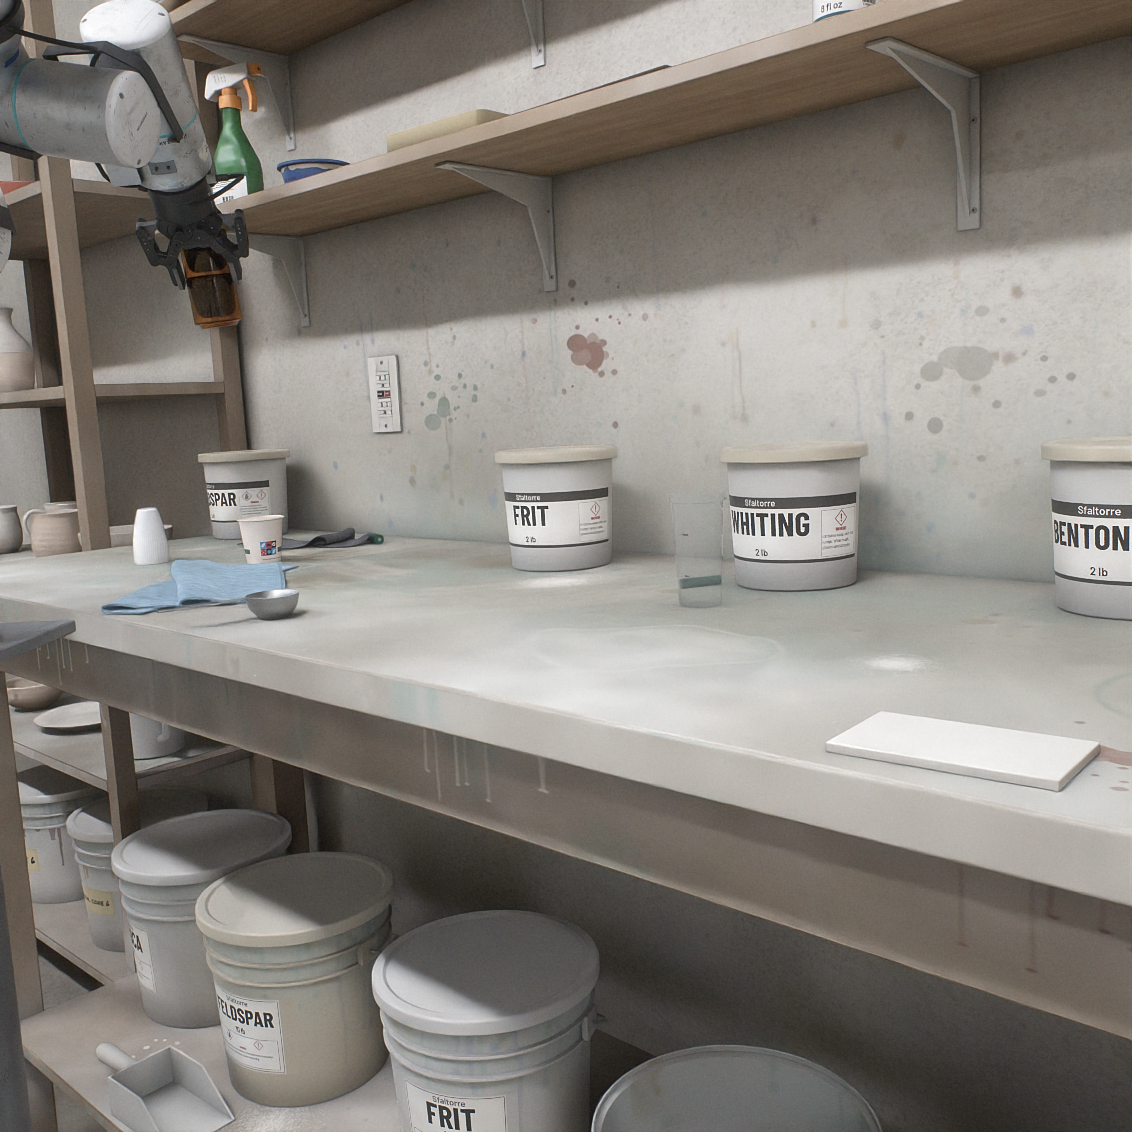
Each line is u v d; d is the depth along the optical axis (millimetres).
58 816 2321
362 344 1785
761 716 687
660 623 984
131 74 1228
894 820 566
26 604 1302
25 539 2818
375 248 1731
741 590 1128
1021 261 1075
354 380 1812
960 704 691
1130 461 878
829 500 1089
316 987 1397
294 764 1044
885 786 567
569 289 1471
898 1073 1287
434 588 1239
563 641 930
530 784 824
